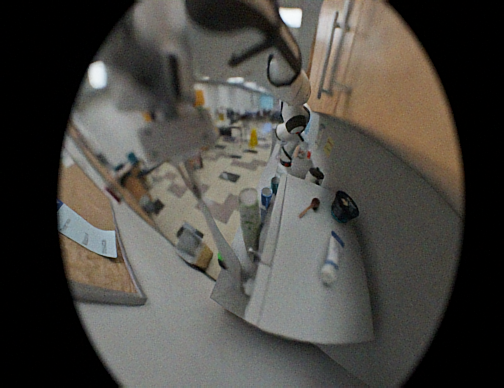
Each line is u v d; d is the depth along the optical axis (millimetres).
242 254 453
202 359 94
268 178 839
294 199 326
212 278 1024
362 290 146
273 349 213
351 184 384
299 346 254
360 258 197
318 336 110
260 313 143
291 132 382
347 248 219
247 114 7078
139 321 67
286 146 717
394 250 130
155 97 52
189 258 902
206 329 185
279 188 358
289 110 323
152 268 246
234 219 1607
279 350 213
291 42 93
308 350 227
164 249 605
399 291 86
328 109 178
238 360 131
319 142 966
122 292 66
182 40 54
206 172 2406
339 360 140
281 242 233
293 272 190
